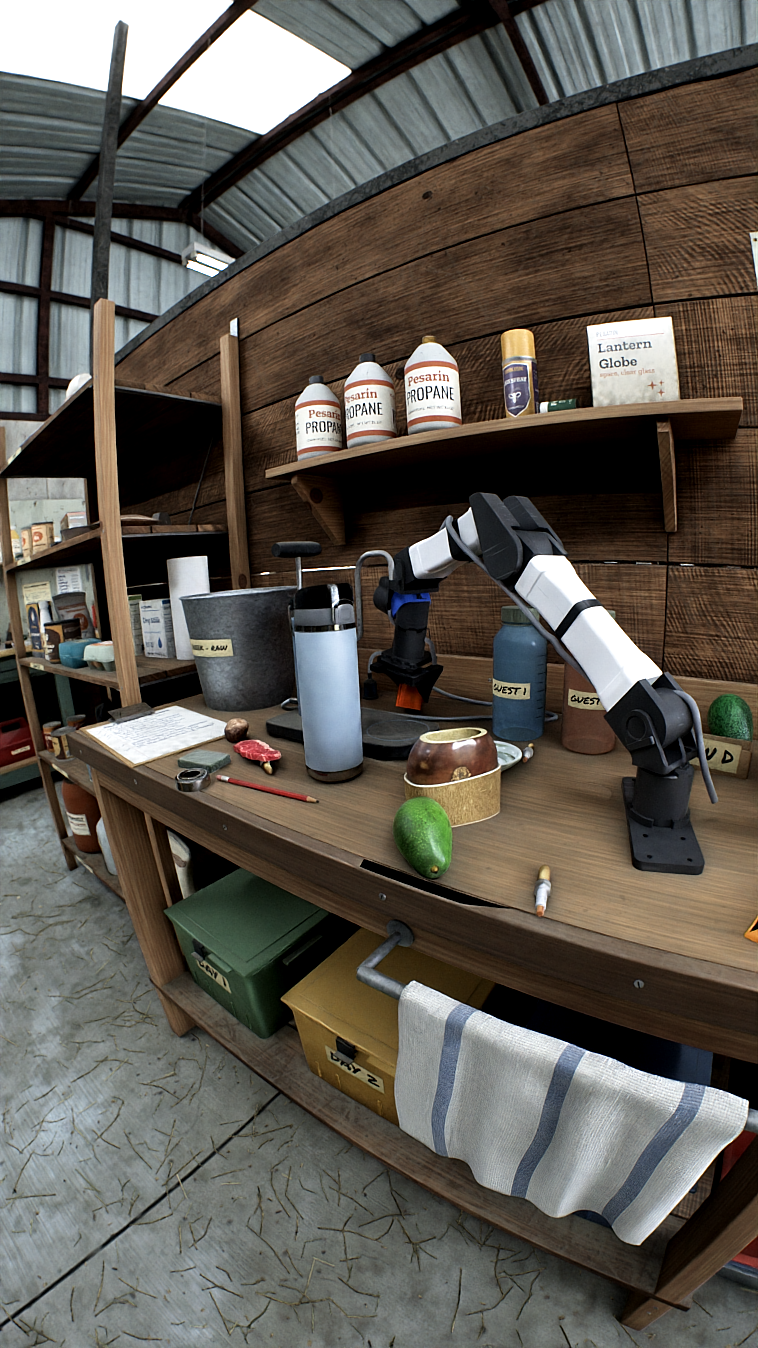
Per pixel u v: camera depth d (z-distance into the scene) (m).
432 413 0.762
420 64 1.938
